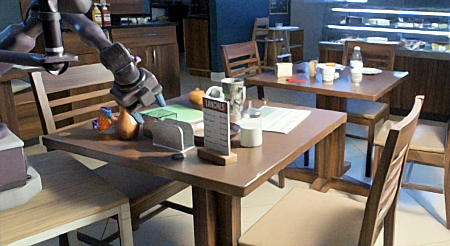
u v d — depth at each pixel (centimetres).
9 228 98.3
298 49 761.1
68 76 169.4
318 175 260.9
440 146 216.9
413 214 237.2
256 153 121.6
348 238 130.6
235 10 603.4
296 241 128.1
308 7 740.3
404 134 108.0
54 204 110.0
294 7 752.4
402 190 266.8
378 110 284.3
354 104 298.5
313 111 168.8
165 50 422.2
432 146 216.5
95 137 130.7
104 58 84.4
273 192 258.5
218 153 114.8
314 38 749.2
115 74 87.9
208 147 117.9
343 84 224.6
